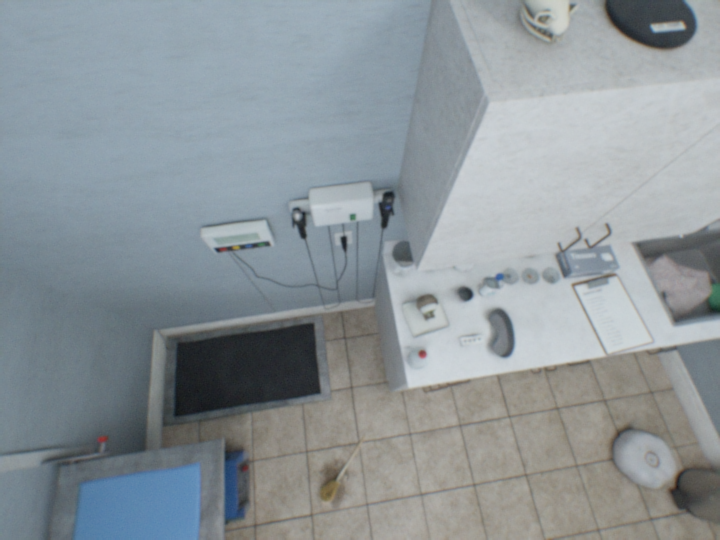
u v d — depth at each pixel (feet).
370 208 3.824
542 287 5.333
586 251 5.304
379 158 3.480
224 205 3.804
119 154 2.926
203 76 2.407
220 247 4.287
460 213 2.597
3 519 3.896
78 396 5.192
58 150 2.793
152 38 2.132
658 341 5.039
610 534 6.604
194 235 4.271
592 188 2.554
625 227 3.368
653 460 6.691
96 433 5.450
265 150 3.141
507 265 5.465
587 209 2.868
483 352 4.949
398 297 5.244
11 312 4.317
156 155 2.999
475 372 4.843
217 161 3.176
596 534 6.601
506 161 2.086
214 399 7.274
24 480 4.196
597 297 5.267
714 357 6.724
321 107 2.800
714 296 5.865
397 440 7.168
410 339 5.006
